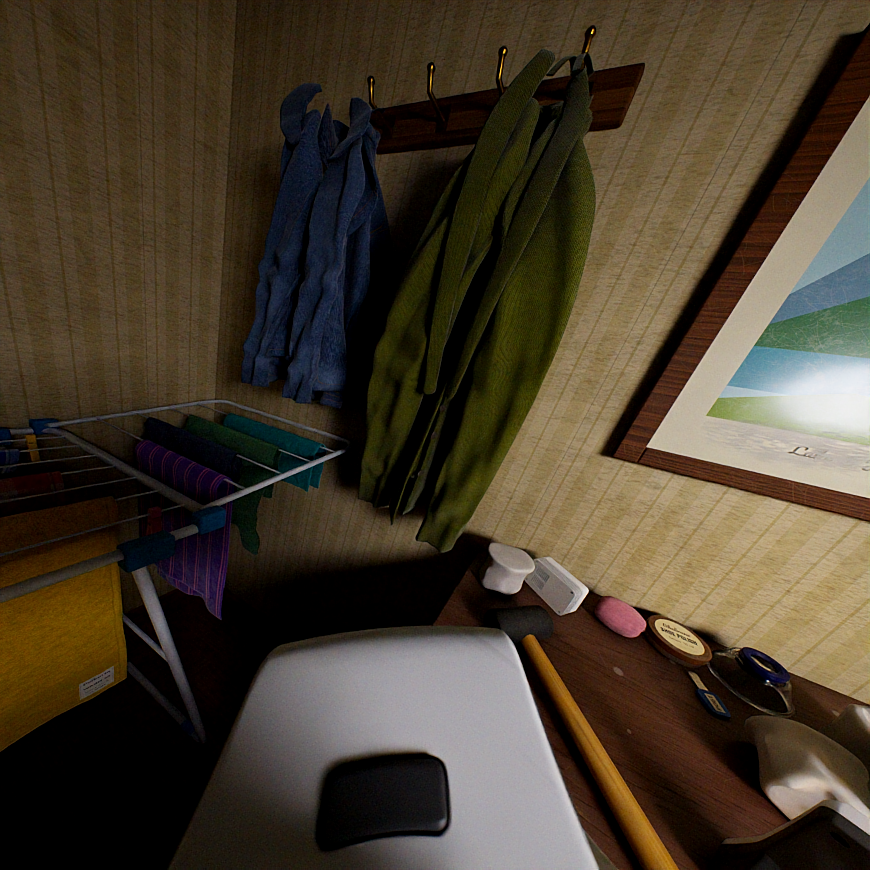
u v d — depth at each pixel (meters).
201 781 0.631
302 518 0.806
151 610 0.414
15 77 0.428
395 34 0.470
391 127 0.482
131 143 0.540
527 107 0.301
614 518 0.482
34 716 0.423
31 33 0.424
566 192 0.293
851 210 0.314
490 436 0.384
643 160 0.381
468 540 0.604
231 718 0.743
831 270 0.328
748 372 0.372
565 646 0.394
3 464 0.460
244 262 0.703
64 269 0.537
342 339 0.525
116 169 0.538
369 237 0.492
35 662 0.391
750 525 0.412
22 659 0.377
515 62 0.415
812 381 0.351
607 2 0.366
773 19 0.317
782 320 0.351
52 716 0.445
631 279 0.411
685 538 0.447
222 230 0.707
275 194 0.627
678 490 0.438
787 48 0.317
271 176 0.622
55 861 0.510
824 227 0.324
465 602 0.438
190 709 0.576
